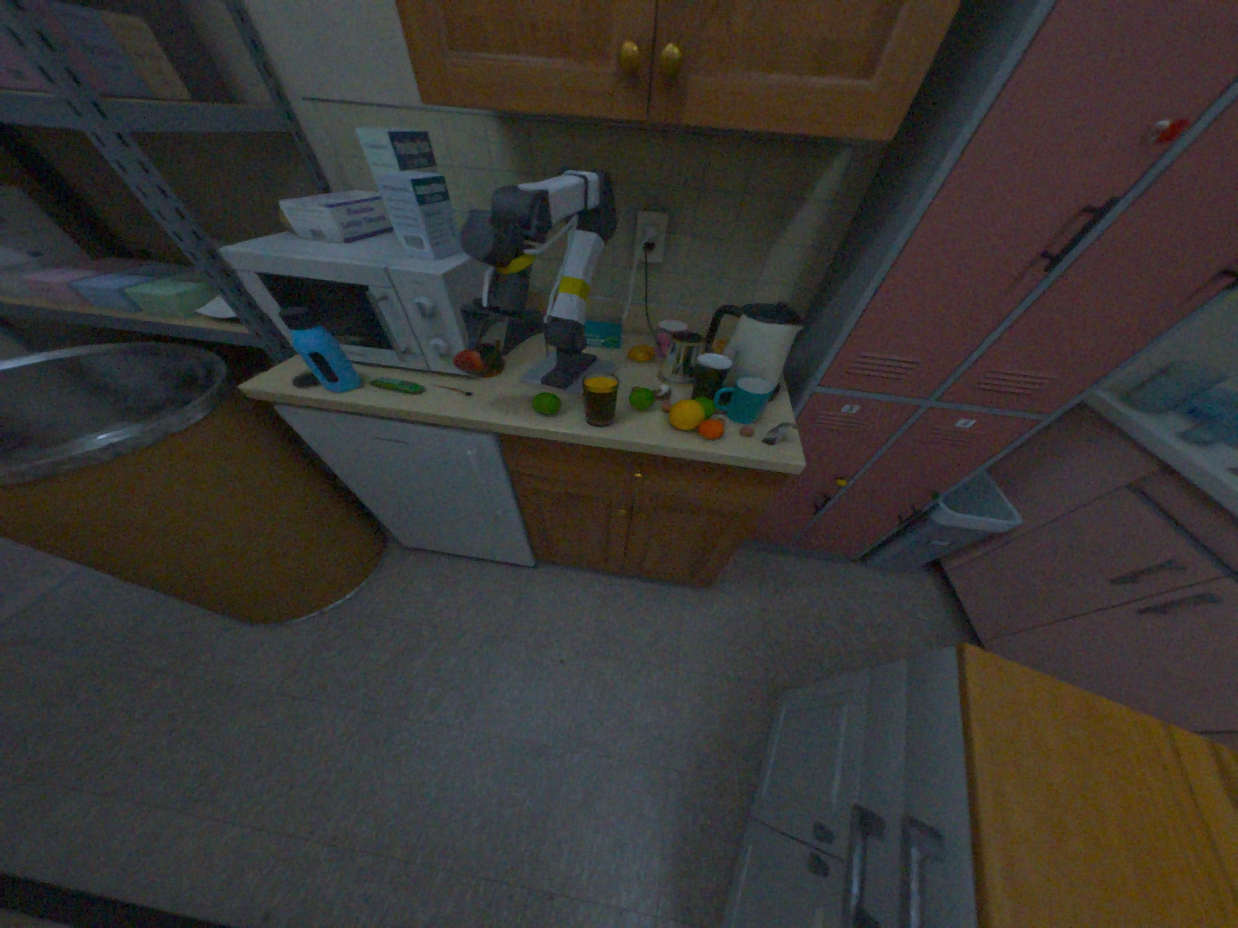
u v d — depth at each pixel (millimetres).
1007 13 487
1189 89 472
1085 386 801
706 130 769
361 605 1338
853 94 528
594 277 1046
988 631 1261
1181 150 513
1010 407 868
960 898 428
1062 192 565
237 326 920
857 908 510
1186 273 620
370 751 1039
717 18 496
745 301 1035
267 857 883
